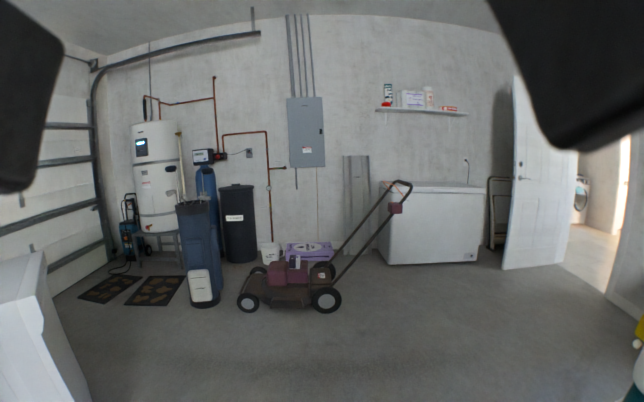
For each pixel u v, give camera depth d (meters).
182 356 1.675
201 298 2.176
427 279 2.441
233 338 1.860
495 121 2.694
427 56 2.633
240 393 1.365
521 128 1.944
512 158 2.776
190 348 1.758
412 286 2.350
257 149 3.264
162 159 2.885
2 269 0.857
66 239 2.675
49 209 2.420
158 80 3.158
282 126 3.148
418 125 2.905
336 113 3.018
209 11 2.465
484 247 3.054
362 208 3.134
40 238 2.296
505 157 2.794
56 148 2.460
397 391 1.254
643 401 0.050
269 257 3.070
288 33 2.746
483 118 2.719
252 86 3.054
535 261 2.285
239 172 3.371
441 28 2.480
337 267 2.921
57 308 2.229
